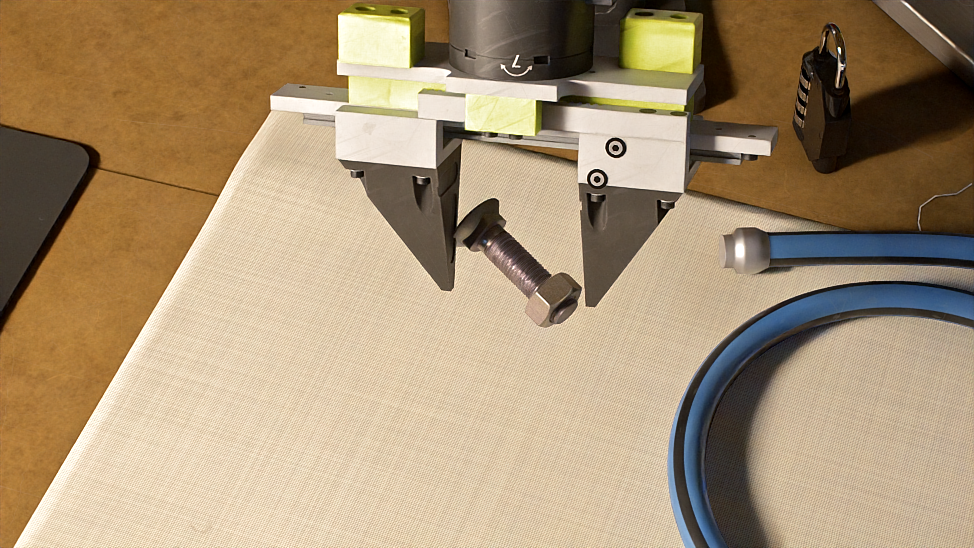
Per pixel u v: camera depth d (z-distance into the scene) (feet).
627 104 2.669
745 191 3.507
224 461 3.139
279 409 3.203
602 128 2.656
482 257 3.405
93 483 3.113
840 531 3.052
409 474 3.120
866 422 3.184
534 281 2.839
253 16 3.795
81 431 3.181
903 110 3.633
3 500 3.097
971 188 3.510
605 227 2.735
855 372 3.248
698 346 3.283
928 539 3.045
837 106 3.412
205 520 3.070
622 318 3.321
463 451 3.148
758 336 3.229
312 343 3.289
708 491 3.101
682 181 2.655
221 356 3.271
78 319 3.326
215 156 3.563
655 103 2.659
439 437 3.166
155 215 3.473
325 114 2.789
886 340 3.290
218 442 3.163
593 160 2.677
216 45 3.745
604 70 2.695
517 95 2.636
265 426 3.182
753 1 3.819
